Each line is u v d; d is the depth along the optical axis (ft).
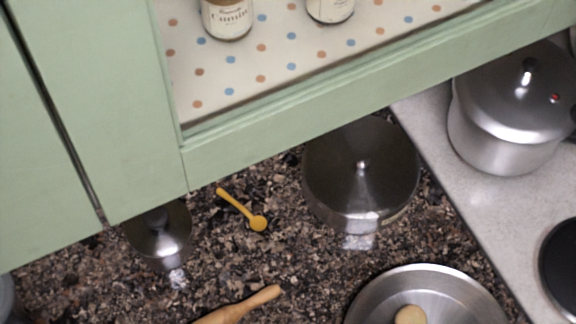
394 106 4.666
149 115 1.876
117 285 4.141
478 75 4.157
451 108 4.418
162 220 3.874
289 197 4.394
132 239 3.942
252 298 4.036
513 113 4.053
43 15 1.457
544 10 2.409
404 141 4.322
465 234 4.320
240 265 4.207
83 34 1.547
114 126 1.846
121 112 1.814
